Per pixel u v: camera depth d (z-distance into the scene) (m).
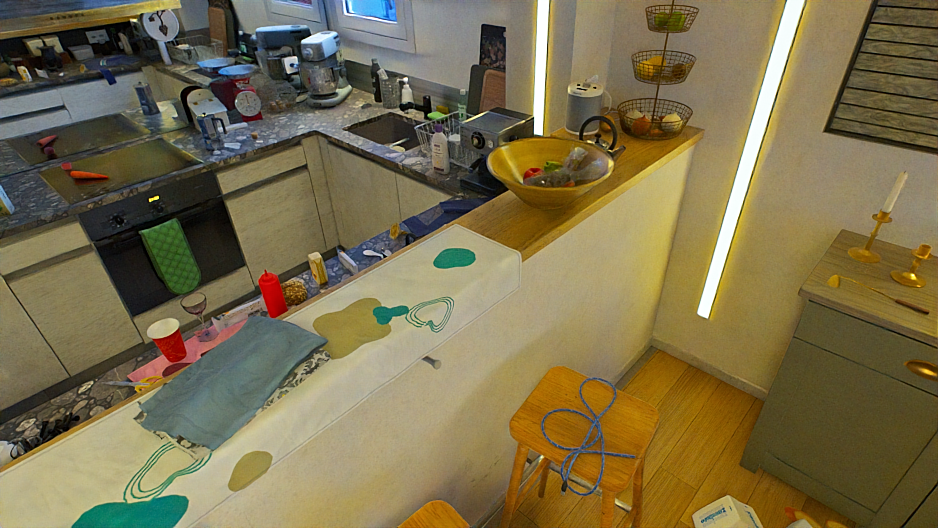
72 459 0.927
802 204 1.975
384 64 3.267
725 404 2.447
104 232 2.409
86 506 0.854
